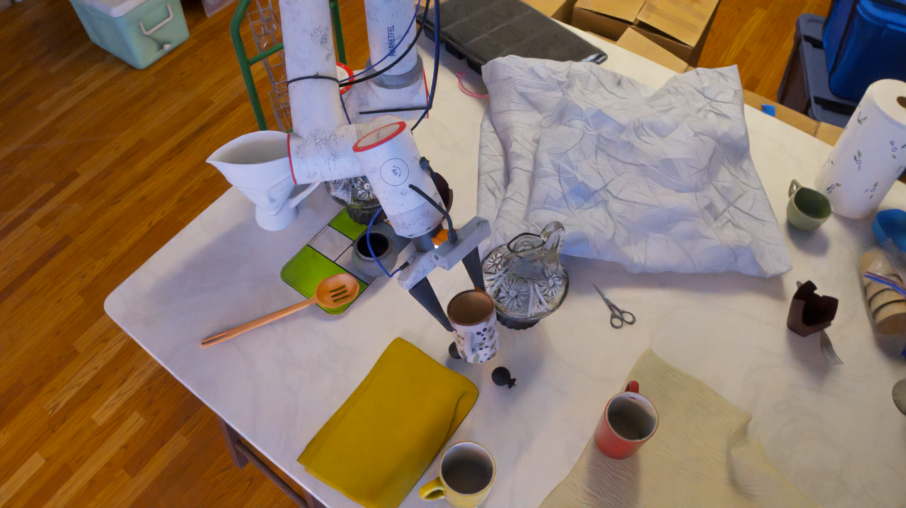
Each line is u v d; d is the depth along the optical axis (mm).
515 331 1177
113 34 2919
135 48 2922
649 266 1216
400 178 841
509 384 1100
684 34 2301
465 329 943
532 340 1166
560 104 1362
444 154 1430
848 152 1234
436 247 900
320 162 921
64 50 3168
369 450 1045
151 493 1882
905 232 1283
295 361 1145
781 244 1230
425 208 866
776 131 1474
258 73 2995
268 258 1274
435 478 939
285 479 1914
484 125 1478
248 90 1695
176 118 2829
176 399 2062
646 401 992
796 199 1317
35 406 2038
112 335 2198
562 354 1149
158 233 2455
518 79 1441
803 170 1403
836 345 1148
